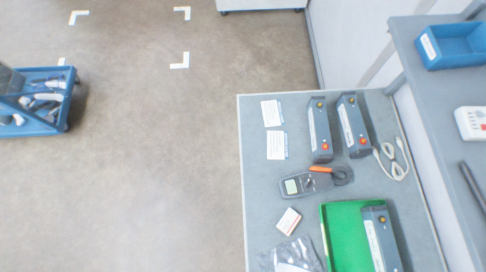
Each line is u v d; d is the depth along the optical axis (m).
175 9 2.133
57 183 1.567
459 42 0.568
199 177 1.596
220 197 1.551
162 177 1.592
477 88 0.527
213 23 2.082
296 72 1.911
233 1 1.916
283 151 0.860
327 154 0.782
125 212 1.509
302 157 0.855
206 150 1.664
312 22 1.970
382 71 1.043
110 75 1.873
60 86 1.655
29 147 1.652
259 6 1.985
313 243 0.754
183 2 2.166
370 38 1.121
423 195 0.845
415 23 0.593
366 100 0.943
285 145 0.869
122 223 1.485
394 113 0.924
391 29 0.595
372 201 0.798
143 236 1.460
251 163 0.844
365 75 1.181
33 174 1.586
